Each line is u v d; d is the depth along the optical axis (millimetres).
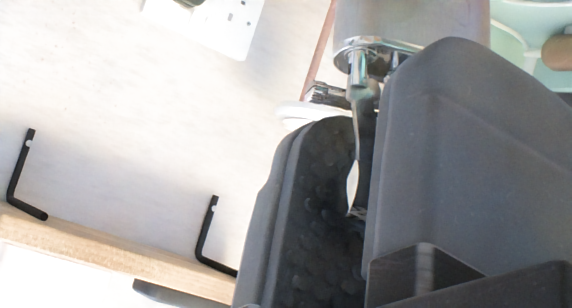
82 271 632
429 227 102
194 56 822
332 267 138
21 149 731
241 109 857
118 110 783
